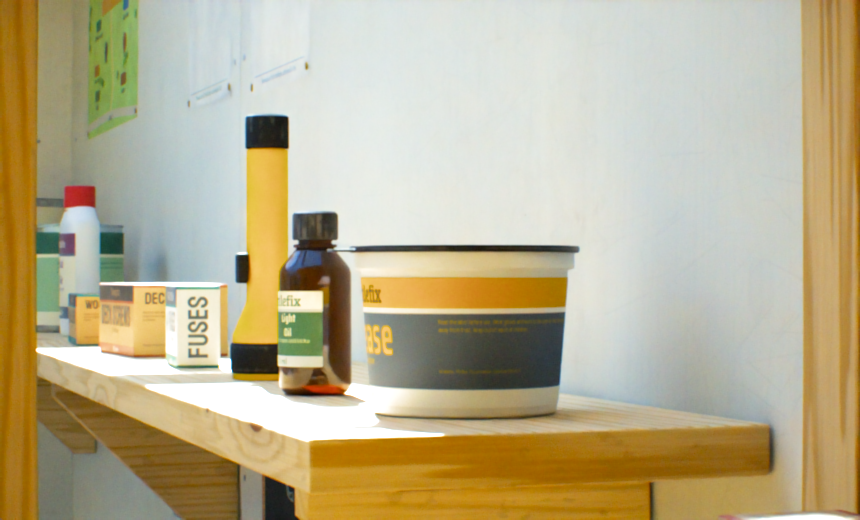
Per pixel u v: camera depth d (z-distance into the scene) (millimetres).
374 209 1362
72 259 1895
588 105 997
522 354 841
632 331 945
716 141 858
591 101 993
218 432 897
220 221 1852
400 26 1304
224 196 1835
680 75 893
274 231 1145
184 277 2024
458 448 760
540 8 1060
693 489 880
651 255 924
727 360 848
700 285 873
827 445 678
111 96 2497
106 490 2547
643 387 932
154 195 2194
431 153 1241
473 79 1165
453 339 833
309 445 741
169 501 1750
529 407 846
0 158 566
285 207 1151
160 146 2159
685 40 887
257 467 822
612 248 968
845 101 666
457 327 832
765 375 814
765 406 814
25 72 569
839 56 669
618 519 913
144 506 2266
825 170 679
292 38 1584
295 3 1575
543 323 848
